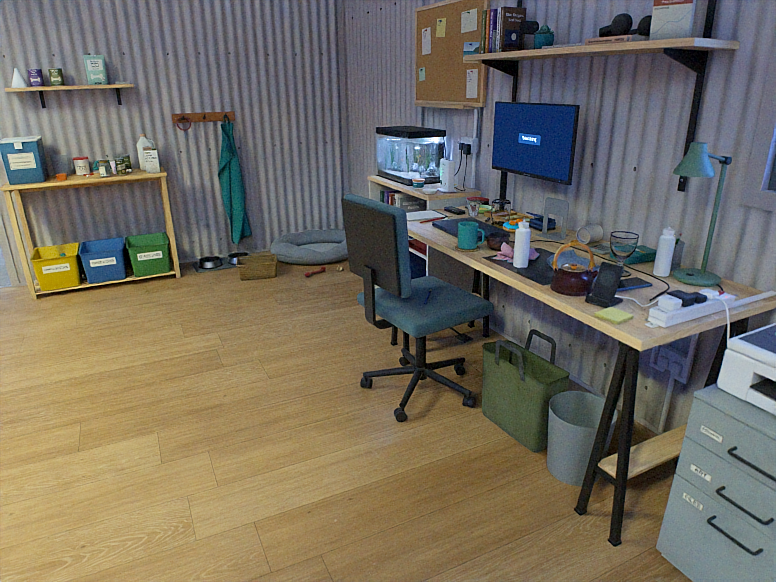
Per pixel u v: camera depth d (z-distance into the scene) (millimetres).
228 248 4567
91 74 3630
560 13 2280
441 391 2532
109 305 3570
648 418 2232
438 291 2443
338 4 4296
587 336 2476
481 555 1637
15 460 2062
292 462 2060
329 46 4391
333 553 1651
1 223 3759
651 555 1620
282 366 2772
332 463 2054
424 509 1824
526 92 2581
